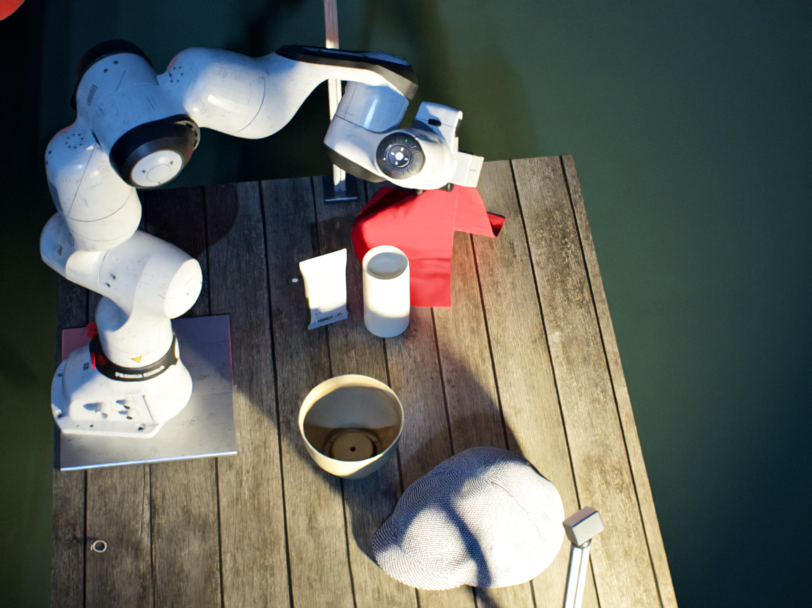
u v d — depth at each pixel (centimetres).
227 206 308.4
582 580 223.6
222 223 305.9
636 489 272.3
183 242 303.0
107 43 232.0
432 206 291.3
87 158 230.3
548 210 308.7
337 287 282.8
